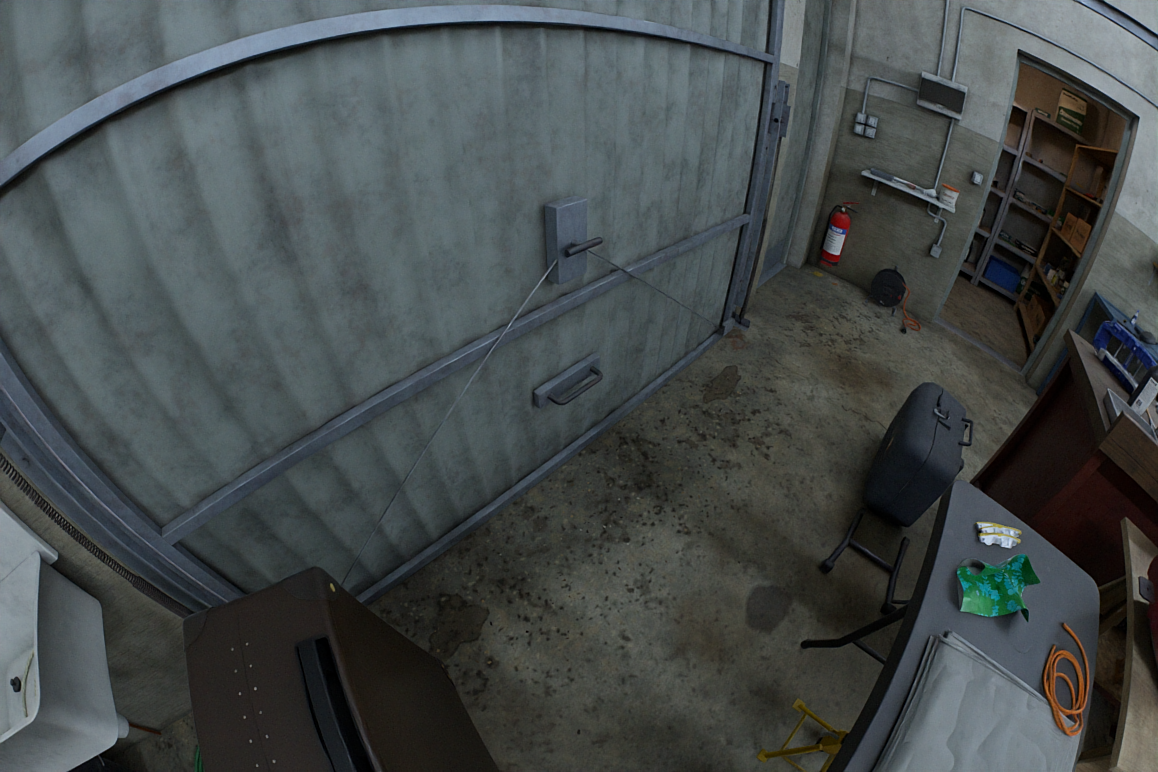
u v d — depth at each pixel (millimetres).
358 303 713
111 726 260
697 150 1184
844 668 901
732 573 1187
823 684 879
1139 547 276
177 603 576
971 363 1935
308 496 809
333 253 630
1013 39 877
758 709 862
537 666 1004
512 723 881
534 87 716
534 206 890
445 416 961
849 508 1316
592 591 1174
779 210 2352
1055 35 628
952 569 432
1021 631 320
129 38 213
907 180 1942
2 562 242
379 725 373
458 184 721
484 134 709
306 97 458
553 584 1194
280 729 314
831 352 2012
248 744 288
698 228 1442
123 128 280
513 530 1336
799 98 1842
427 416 981
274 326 611
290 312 622
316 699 336
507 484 1387
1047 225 2096
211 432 593
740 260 1784
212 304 510
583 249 929
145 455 492
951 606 391
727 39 1000
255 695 338
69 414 361
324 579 481
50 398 325
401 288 765
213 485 631
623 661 1009
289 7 353
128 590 516
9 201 176
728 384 1841
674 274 1481
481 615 1117
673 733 844
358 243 644
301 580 465
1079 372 591
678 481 1464
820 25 1616
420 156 648
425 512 1149
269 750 290
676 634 1058
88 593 432
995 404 1655
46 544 340
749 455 1535
